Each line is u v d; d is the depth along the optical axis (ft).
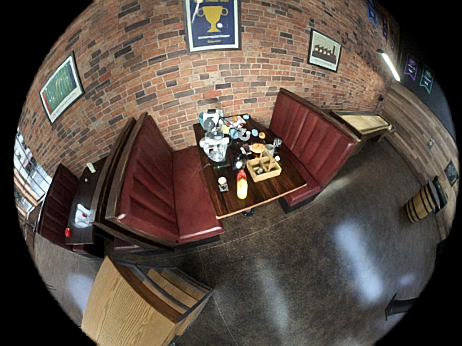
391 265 2.150
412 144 5.620
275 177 3.148
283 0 1.589
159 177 3.293
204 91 4.051
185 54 2.815
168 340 0.585
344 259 3.389
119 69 2.154
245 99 4.827
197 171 4.596
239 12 1.998
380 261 2.649
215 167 3.366
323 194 5.475
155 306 0.922
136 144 2.669
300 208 5.121
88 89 1.873
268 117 5.894
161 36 2.030
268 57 3.623
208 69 3.477
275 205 5.284
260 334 1.952
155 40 2.051
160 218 2.554
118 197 1.603
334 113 5.918
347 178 6.000
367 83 5.457
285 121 4.980
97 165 3.653
